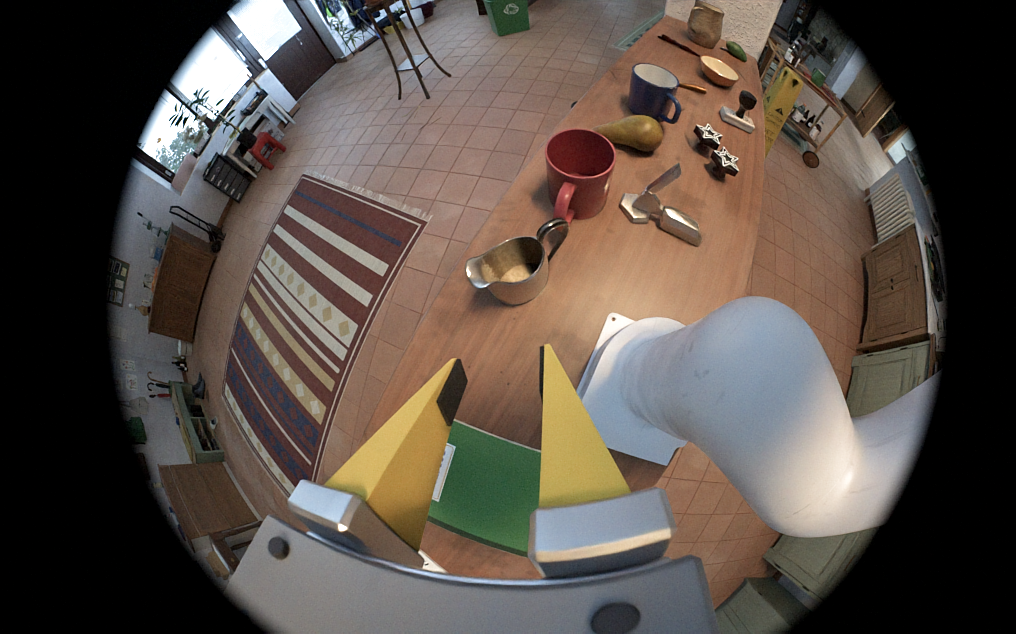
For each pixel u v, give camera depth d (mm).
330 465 1304
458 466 333
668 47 485
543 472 56
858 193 1266
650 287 364
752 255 355
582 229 389
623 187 397
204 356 1651
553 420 74
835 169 1353
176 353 1569
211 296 1790
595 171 384
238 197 1949
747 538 928
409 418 85
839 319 1130
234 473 1331
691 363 111
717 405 91
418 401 96
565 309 369
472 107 1719
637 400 203
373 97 1946
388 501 56
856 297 1121
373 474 58
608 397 271
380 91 1956
